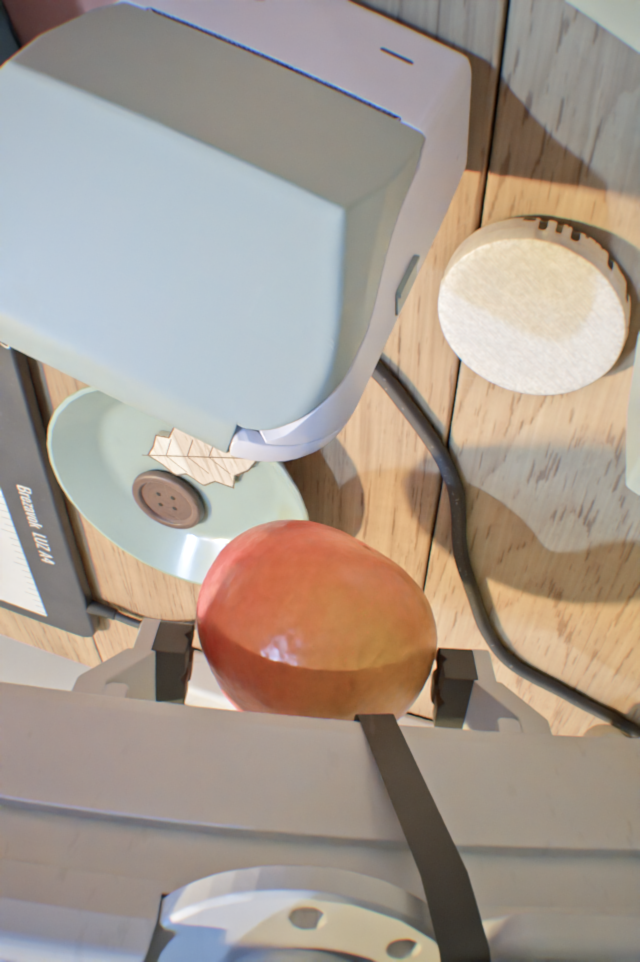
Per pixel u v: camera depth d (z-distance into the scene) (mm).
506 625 332
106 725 190
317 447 135
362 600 223
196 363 126
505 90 187
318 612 220
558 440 258
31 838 162
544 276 206
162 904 149
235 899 140
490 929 143
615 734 342
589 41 172
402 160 137
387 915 141
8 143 119
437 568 321
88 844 162
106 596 420
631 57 171
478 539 302
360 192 123
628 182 193
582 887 163
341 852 168
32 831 163
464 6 175
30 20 205
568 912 153
